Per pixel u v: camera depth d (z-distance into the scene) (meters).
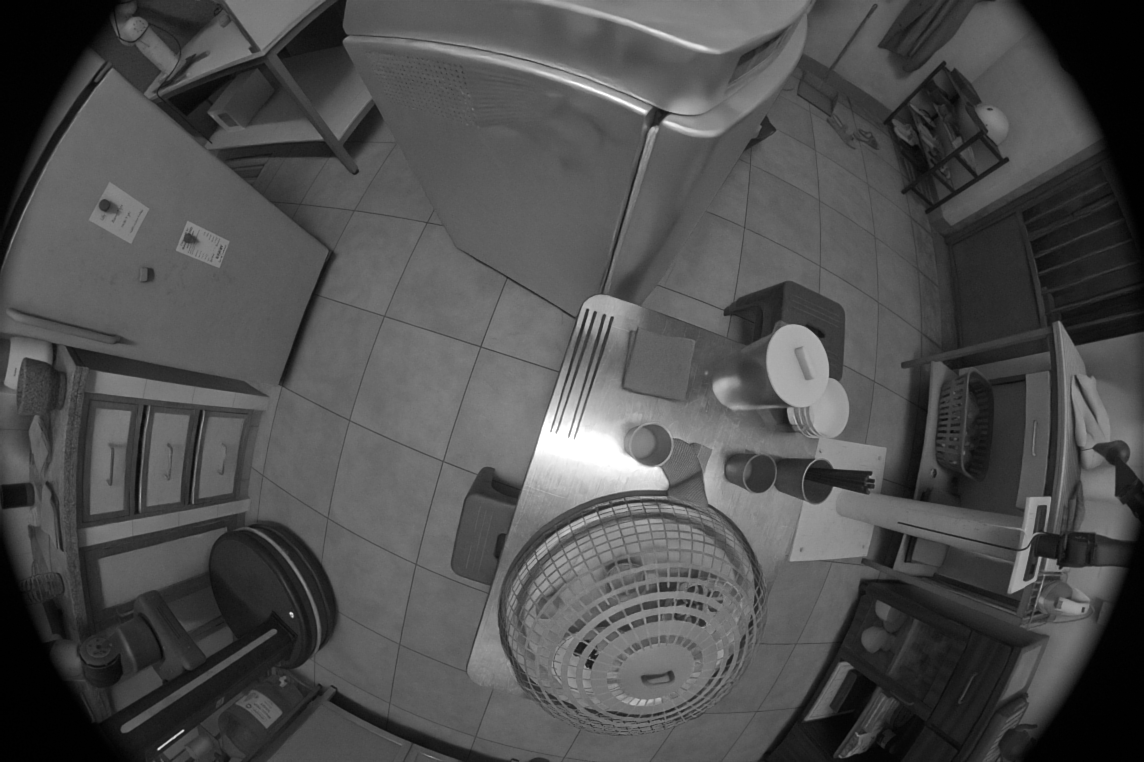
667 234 0.516
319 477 1.077
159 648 0.332
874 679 0.680
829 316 0.815
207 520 0.793
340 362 1.132
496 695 0.985
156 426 0.564
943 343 1.205
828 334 0.808
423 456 1.099
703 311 1.178
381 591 1.031
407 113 0.479
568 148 0.405
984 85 0.619
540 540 0.596
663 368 0.663
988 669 0.306
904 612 0.727
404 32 0.293
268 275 0.831
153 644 0.320
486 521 0.835
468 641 1.017
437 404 1.121
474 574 0.816
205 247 0.552
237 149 1.288
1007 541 0.341
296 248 0.919
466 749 0.933
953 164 1.030
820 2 0.906
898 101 1.201
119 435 0.427
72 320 0.228
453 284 1.173
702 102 0.266
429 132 0.516
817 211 1.259
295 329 1.046
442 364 1.138
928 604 0.682
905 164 1.368
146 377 0.517
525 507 0.643
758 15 0.215
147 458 0.530
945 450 0.852
